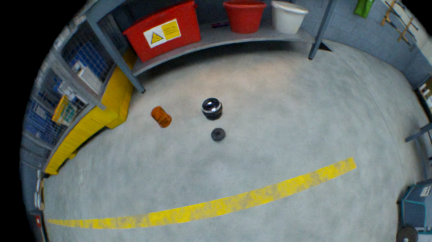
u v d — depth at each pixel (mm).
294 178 639
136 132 704
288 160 662
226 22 761
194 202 608
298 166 655
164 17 387
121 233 539
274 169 650
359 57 1036
